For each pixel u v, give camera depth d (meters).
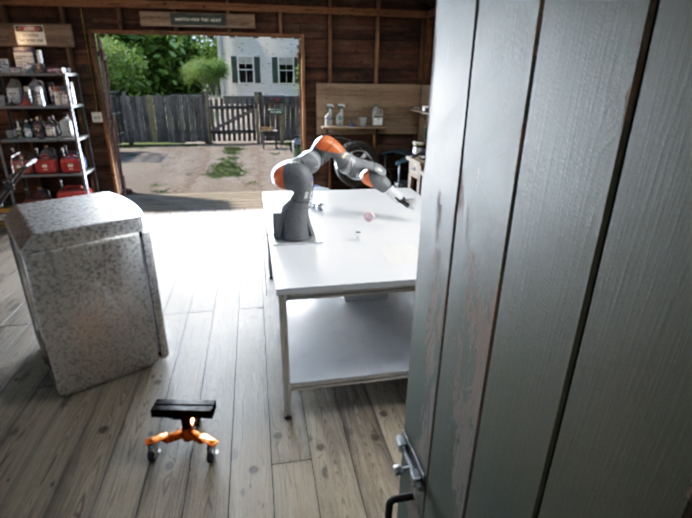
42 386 2.647
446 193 0.627
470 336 0.582
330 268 2.360
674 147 0.284
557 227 0.401
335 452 2.220
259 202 6.551
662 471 0.307
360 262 2.441
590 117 0.353
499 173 0.490
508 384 0.498
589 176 0.359
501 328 0.506
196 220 5.709
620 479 0.346
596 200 0.353
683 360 0.287
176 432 2.203
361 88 5.906
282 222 2.708
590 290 0.369
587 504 0.384
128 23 5.245
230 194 6.967
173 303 3.640
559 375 0.411
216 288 3.905
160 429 2.345
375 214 3.291
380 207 3.468
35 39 5.037
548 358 0.425
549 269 0.416
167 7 5.183
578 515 0.396
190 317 3.435
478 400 0.571
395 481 2.063
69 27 5.059
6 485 2.000
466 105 0.554
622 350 0.337
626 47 0.314
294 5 5.420
